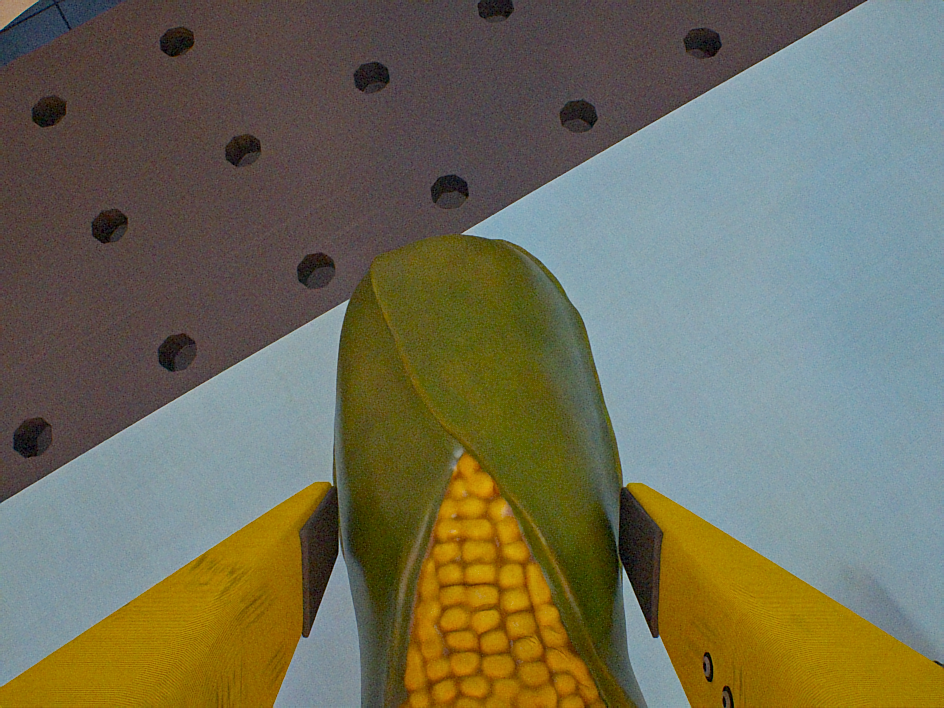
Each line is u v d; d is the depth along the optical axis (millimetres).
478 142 260
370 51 272
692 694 108
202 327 248
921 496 222
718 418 231
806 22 265
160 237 257
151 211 260
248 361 243
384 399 152
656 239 247
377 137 263
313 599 130
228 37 276
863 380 232
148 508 233
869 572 217
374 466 147
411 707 129
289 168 261
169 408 241
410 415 147
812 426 229
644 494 145
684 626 112
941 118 252
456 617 129
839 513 222
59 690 71
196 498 233
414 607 133
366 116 265
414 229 253
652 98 261
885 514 221
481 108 263
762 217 247
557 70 266
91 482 236
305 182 260
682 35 267
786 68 260
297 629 123
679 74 263
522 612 130
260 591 102
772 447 228
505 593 130
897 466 224
